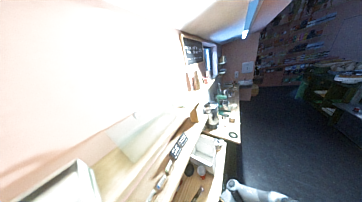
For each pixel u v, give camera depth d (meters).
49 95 0.291
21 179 0.264
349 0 2.697
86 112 0.355
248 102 3.245
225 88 2.692
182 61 0.932
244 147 1.799
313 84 2.261
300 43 3.494
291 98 2.930
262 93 3.625
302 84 2.616
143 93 0.553
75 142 0.338
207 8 0.646
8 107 0.246
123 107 0.461
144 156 0.348
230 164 1.343
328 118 1.885
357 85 1.544
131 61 0.488
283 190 1.222
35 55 0.273
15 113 0.253
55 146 0.305
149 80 0.588
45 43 0.285
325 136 1.718
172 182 0.513
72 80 0.326
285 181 1.290
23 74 0.260
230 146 1.161
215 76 2.408
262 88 4.039
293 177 1.311
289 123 2.103
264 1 0.809
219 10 0.722
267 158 1.563
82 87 0.345
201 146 0.967
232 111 1.622
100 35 0.385
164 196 0.469
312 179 1.266
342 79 1.635
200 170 0.838
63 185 0.234
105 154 0.411
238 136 1.124
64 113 0.315
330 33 3.017
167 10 0.550
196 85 1.052
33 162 0.277
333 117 1.794
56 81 0.300
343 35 3.043
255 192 0.452
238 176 1.422
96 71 0.375
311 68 2.460
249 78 3.011
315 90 2.281
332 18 2.907
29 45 0.266
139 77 0.529
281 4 1.004
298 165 1.416
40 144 0.284
